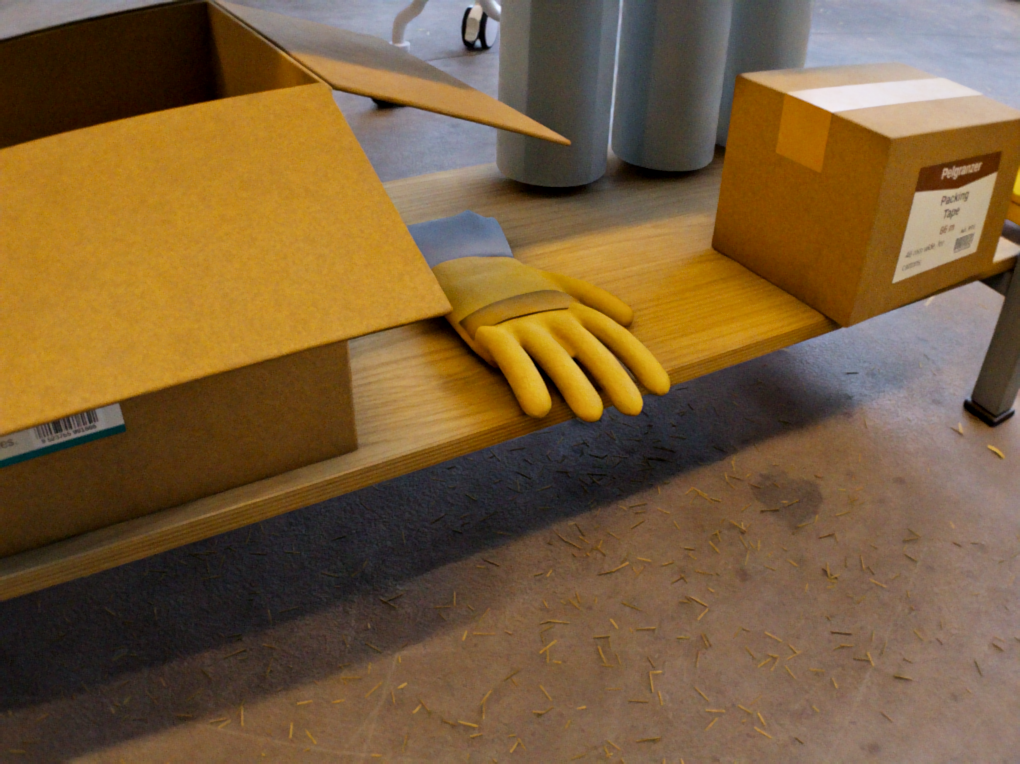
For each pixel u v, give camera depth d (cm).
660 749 56.6
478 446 55.2
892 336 103.0
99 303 29.1
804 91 65.0
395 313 31.8
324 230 33.4
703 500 77.8
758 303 69.2
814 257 67.1
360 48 57.5
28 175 31.9
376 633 64.1
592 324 60.2
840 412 89.6
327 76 41.4
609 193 86.1
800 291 69.5
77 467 42.7
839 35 257.2
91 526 44.9
